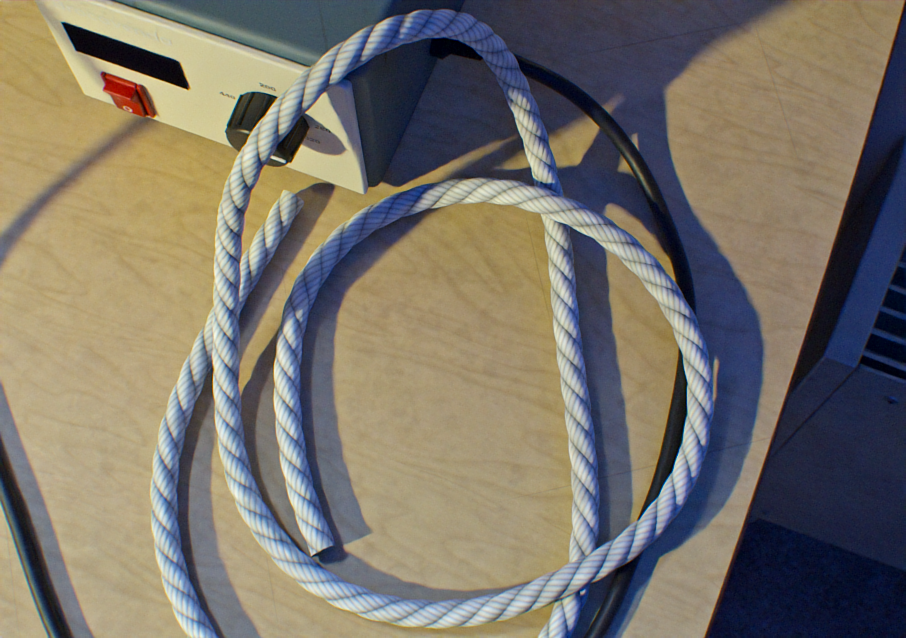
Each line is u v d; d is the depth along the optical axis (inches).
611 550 15.38
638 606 15.76
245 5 14.81
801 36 18.36
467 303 17.04
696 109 17.97
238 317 16.24
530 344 16.86
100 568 15.90
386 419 16.54
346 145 16.02
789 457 36.81
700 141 17.81
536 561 15.95
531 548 16.00
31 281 17.15
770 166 17.69
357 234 17.06
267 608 15.75
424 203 17.16
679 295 16.54
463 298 17.07
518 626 15.68
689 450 15.94
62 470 16.31
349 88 14.63
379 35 14.35
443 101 18.01
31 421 16.52
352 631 15.66
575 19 18.44
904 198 28.10
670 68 18.18
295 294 16.75
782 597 50.47
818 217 17.44
